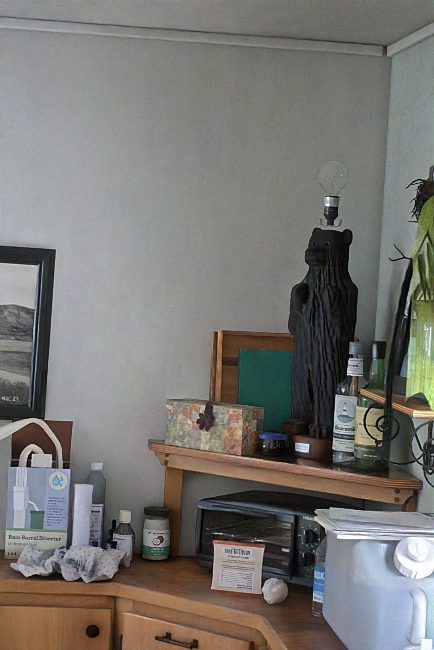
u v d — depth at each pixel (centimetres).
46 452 409.1
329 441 390.1
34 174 407.0
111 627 379.4
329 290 386.1
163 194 411.3
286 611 357.0
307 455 390.6
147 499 414.7
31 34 405.1
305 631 338.7
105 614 377.2
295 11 367.8
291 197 415.4
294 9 364.9
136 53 408.6
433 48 374.8
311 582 377.0
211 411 394.0
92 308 410.5
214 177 412.7
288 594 375.3
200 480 416.2
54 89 406.5
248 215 414.3
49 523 398.9
